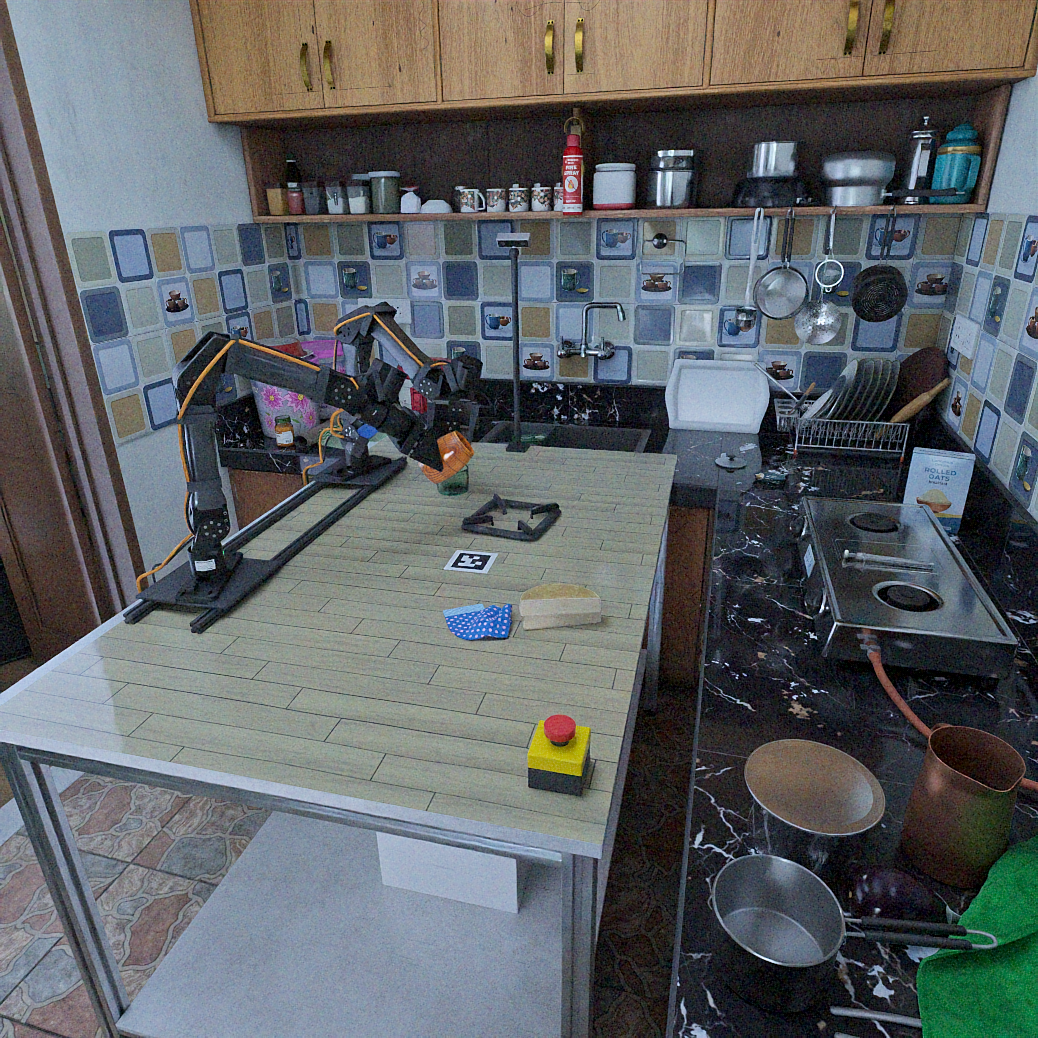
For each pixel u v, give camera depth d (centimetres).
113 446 221.3
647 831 198.5
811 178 242.3
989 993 79.4
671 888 181.9
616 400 287.2
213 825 203.2
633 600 134.9
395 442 149.1
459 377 167.7
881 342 255.2
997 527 176.6
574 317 280.9
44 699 110.7
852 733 118.9
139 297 226.0
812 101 228.0
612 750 98.1
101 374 214.9
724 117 242.4
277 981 138.0
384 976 138.5
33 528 241.0
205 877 187.4
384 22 222.5
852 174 217.0
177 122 235.3
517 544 158.0
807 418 242.7
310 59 232.5
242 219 270.2
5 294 201.6
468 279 286.5
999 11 183.1
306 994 135.6
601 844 83.8
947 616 132.3
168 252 236.0
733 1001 79.5
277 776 94.8
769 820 93.3
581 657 118.3
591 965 94.2
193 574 137.7
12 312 203.1
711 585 165.3
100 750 100.4
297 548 155.8
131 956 168.0
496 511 175.1
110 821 205.2
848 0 190.3
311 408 277.1
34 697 111.2
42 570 248.1
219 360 124.3
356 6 222.9
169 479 246.3
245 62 238.4
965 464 181.3
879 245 244.2
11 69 180.5
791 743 102.7
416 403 277.7
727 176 248.7
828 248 225.4
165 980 138.6
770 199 225.6
